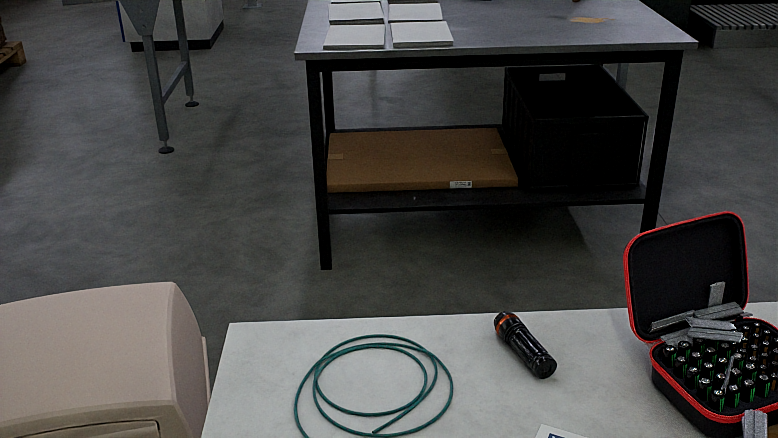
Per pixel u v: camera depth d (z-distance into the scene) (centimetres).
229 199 325.3
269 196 327.1
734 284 95.6
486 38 244.0
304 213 312.7
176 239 295.9
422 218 306.9
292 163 356.9
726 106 412.1
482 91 440.7
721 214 92.0
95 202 325.5
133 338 117.0
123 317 121.7
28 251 290.0
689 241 93.0
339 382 92.0
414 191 278.9
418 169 287.4
